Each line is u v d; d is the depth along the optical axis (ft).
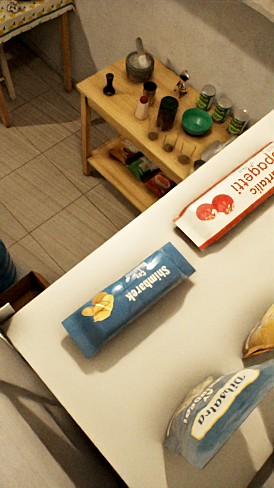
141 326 1.741
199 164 5.499
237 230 2.012
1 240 7.518
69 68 8.797
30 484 1.039
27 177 8.215
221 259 1.929
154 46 6.567
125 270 1.854
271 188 2.048
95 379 1.623
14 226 7.678
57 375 1.615
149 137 5.839
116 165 7.768
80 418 1.552
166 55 6.487
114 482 3.724
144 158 7.741
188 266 1.819
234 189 2.002
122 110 6.027
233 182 2.022
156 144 5.792
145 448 1.527
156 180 7.484
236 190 2.000
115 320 1.586
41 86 9.405
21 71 9.563
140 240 1.933
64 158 8.525
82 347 1.608
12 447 1.163
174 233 1.969
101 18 7.148
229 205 1.957
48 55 9.493
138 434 1.546
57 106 9.176
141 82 6.315
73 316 1.644
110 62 7.775
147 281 1.669
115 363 1.659
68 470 1.784
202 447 1.083
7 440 1.172
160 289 1.671
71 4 7.437
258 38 5.053
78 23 7.771
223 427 1.094
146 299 1.643
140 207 7.386
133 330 1.729
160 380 1.646
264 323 1.546
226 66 5.708
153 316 1.767
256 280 1.896
